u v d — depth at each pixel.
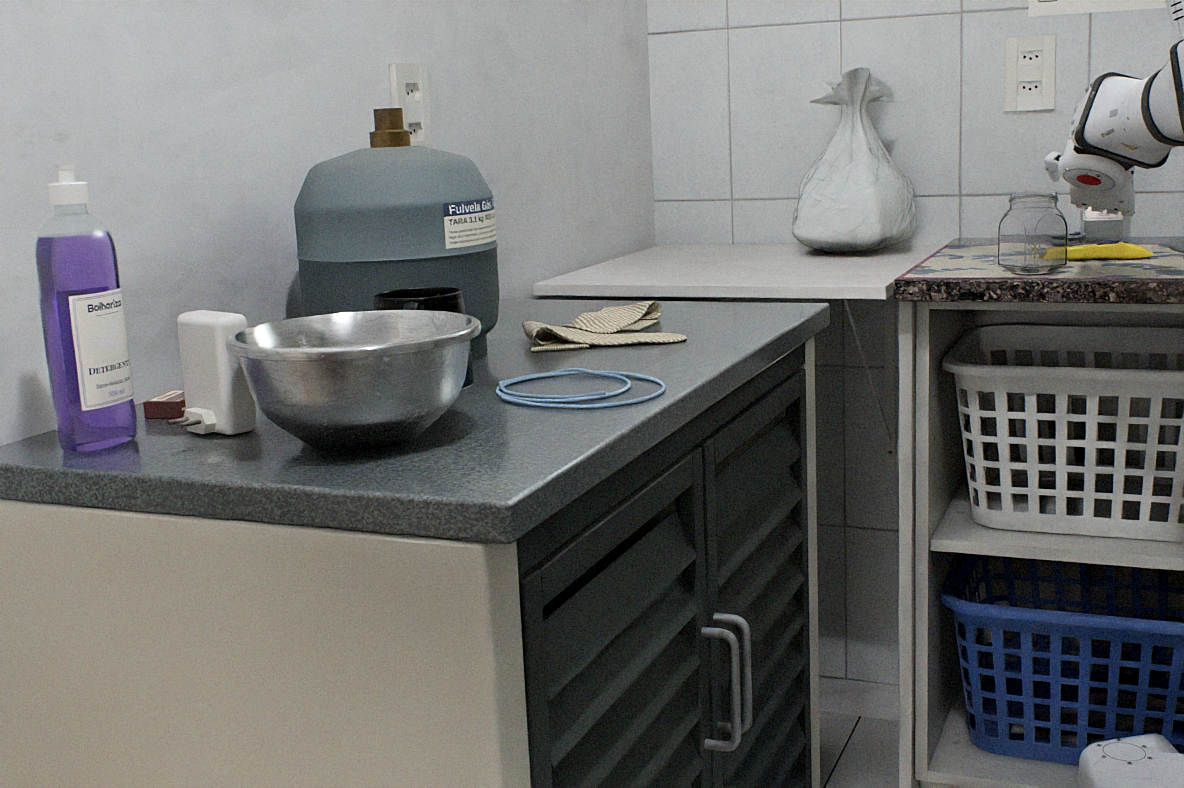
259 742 1.029
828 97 2.202
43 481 1.062
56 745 1.115
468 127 1.878
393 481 0.970
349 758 0.999
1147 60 2.183
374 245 1.347
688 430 1.298
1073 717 2.120
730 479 1.472
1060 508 1.955
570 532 1.049
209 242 1.383
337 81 1.582
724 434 1.401
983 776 2.009
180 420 1.139
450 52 1.824
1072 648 2.295
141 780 1.086
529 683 0.988
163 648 1.048
